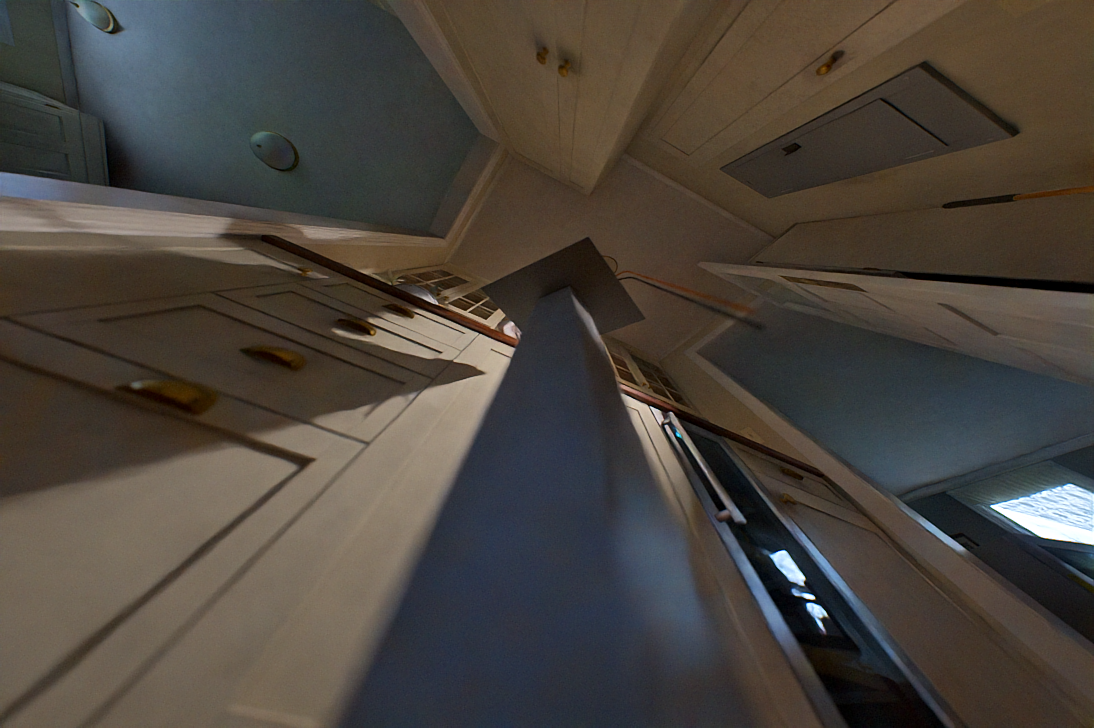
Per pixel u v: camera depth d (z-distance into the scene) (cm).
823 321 211.7
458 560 8.8
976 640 54.4
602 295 60.2
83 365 28.5
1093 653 53.0
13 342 27.6
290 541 23.5
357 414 37.7
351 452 32.7
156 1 153.3
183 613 18.2
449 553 9.2
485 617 7.0
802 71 69.0
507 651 6.1
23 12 151.2
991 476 268.6
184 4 152.9
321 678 18.6
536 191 184.2
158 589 18.9
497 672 5.9
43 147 169.6
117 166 200.4
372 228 118.0
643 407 85.0
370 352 50.8
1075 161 62.4
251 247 66.5
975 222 80.3
